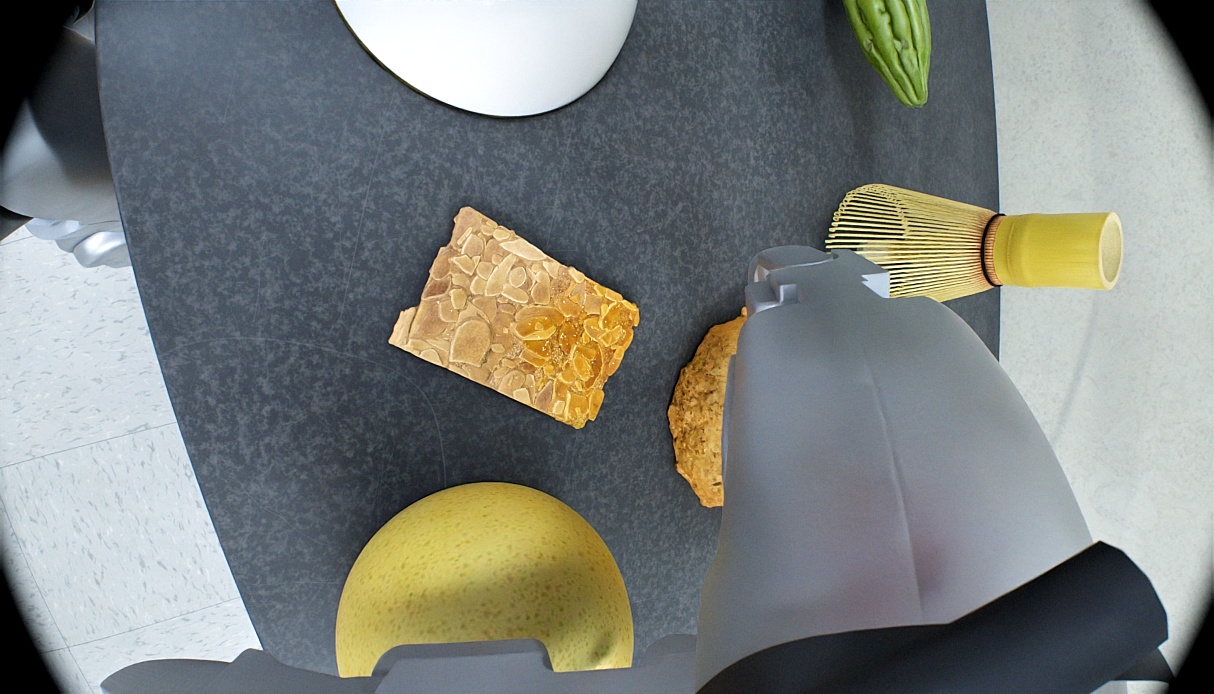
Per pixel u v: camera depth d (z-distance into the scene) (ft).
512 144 0.591
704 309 0.748
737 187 0.747
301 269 0.510
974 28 0.983
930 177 0.959
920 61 0.701
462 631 0.394
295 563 0.540
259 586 0.525
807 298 0.327
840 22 0.802
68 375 2.249
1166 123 0.812
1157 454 0.952
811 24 0.774
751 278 0.527
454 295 0.564
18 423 2.146
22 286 2.096
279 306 0.505
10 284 2.063
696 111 0.698
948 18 0.937
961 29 0.961
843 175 0.845
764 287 0.420
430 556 0.436
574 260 0.645
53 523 2.263
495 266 0.585
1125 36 0.825
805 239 0.823
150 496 2.486
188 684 0.226
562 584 0.438
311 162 0.500
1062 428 1.116
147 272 0.446
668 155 0.687
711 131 0.714
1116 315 0.977
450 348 0.572
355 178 0.521
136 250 0.440
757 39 0.730
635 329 0.699
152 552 2.513
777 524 0.166
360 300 0.540
